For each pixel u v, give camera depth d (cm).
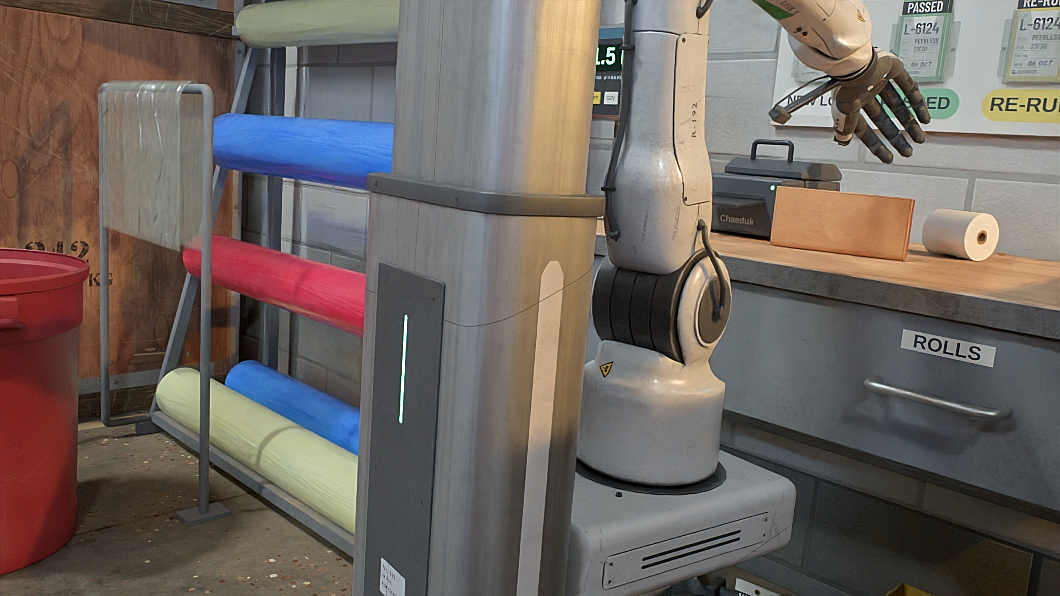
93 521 226.5
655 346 85.3
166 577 201.6
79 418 300.1
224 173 295.3
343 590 201.8
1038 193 146.6
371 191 77.4
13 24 266.0
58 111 278.9
